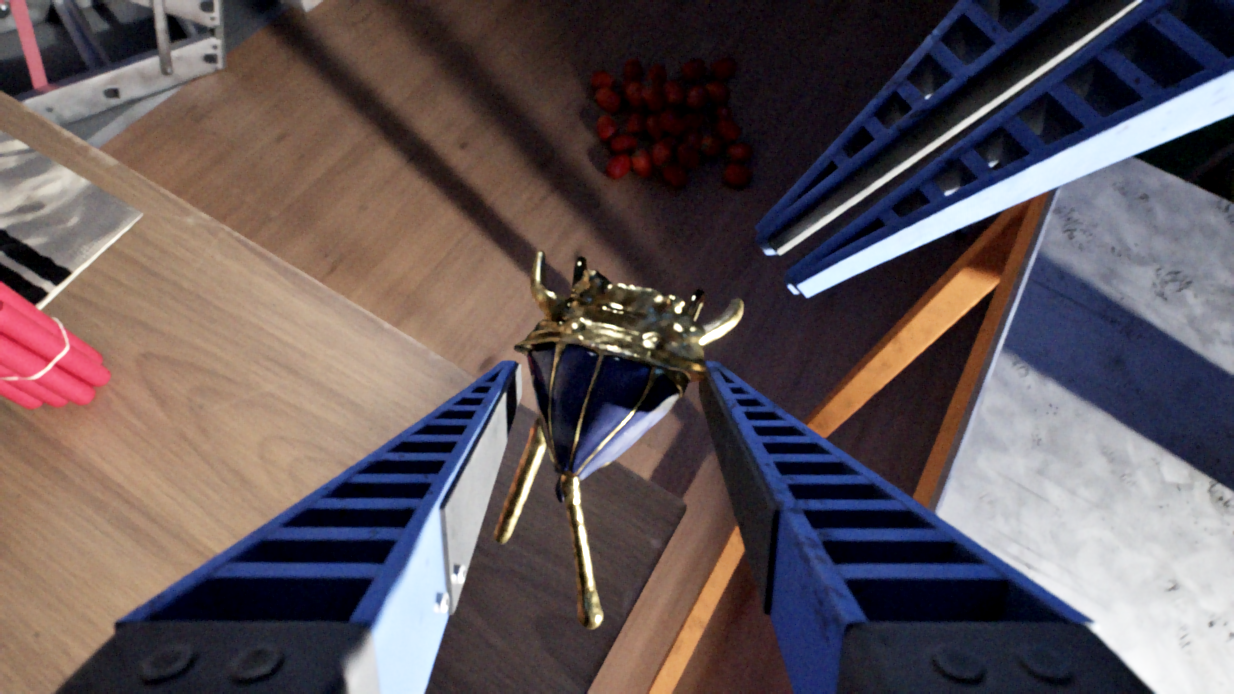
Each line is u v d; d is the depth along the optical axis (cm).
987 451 38.8
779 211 13.7
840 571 7.7
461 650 35.0
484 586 36.6
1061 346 42.6
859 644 6.5
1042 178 12.0
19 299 33.8
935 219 12.3
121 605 34.6
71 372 37.6
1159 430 40.5
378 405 40.7
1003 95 13.0
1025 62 12.3
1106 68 11.1
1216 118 11.6
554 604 36.5
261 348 41.7
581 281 16.3
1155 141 11.8
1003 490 37.8
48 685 32.7
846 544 8.4
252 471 38.3
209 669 6.1
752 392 14.5
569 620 36.2
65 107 156.2
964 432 39.6
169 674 5.9
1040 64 12.7
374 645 6.8
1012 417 40.0
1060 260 45.8
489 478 12.7
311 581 7.5
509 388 15.1
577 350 15.1
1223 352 43.5
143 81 162.2
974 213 12.6
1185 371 42.6
